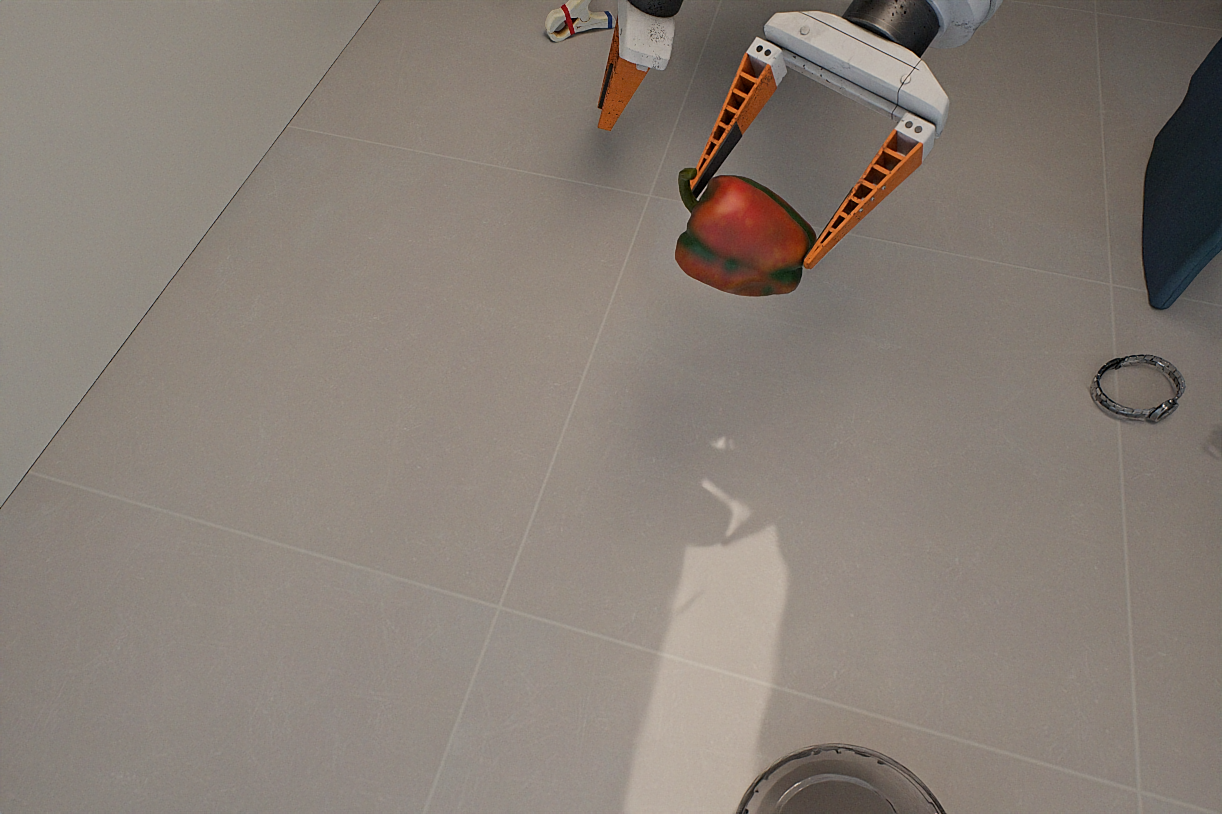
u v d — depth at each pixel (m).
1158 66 0.977
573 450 0.708
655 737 0.580
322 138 0.933
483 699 0.597
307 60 0.955
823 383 0.741
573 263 0.824
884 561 0.648
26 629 0.630
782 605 0.630
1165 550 0.649
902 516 0.669
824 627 0.621
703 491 0.684
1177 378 0.721
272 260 0.833
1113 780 0.560
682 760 0.572
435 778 0.568
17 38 0.606
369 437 0.718
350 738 0.584
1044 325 0.772
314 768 0.573
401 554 0.658
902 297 0.793
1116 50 0.996
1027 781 0.561
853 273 0.810
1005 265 0.813
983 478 0.686
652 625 0.624
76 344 0.724
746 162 0.900
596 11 1.058
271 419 0.730
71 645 0.623
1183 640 0.611
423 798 0.562
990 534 0.659
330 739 0.583
